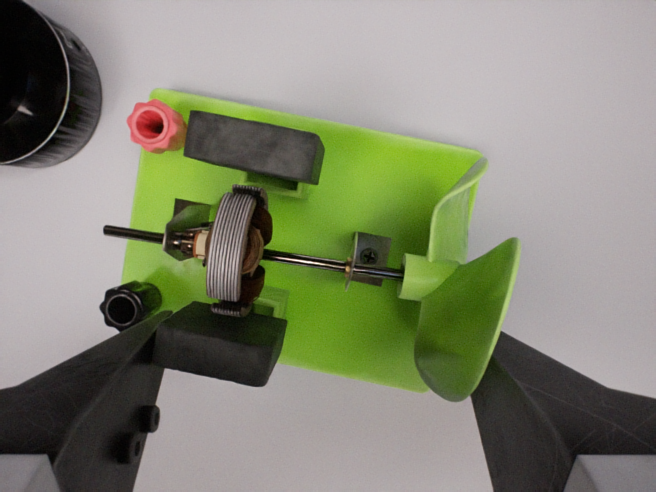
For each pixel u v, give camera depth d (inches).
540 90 6.20
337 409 6.79
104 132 6.54
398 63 6.26
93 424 3.34
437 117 6.30
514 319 6.53
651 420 3.21
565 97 6.20
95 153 6.57
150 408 4.28
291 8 6.25
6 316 6.89
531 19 6.12
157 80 6.43
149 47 6.39
